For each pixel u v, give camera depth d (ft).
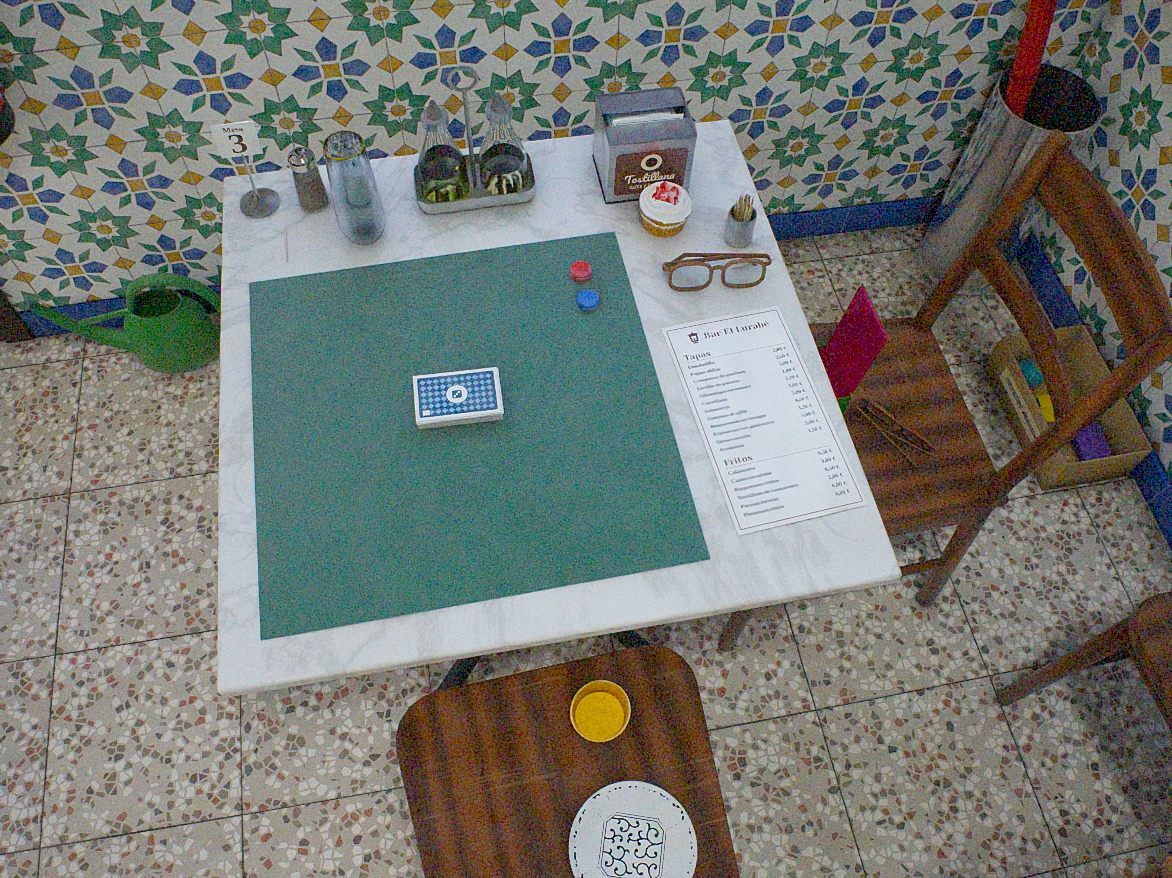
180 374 6.425
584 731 3.804
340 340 3.616
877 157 6.614
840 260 7.086
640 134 3.772
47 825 4.940
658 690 3.920
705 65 5.651
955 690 5.438
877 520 3.287
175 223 5.941
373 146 5.719
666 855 3.562
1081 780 5.189
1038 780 5.186
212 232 6.068
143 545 5.778
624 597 3.122
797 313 3.743
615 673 3.952
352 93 5.359
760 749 5.247
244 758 5.151
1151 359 3.472
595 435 3.428
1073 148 5.723
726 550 3.216
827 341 4.859
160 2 4.664
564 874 3.553
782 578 3.169
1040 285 6.896
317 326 3.647
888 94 6.115
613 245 3.892
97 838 4.920
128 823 4.960
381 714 5.295
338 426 3.421
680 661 3.984
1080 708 5.397
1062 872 4.942
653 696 3.906
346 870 4.877
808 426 3.472
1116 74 5.807
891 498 4.404
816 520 3.282
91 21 4.675
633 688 3.921
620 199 4.009
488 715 3.850
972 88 6.198
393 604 3.083
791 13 5.435
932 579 5.370
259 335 3.619
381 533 3.211
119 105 5.127
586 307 3.698
